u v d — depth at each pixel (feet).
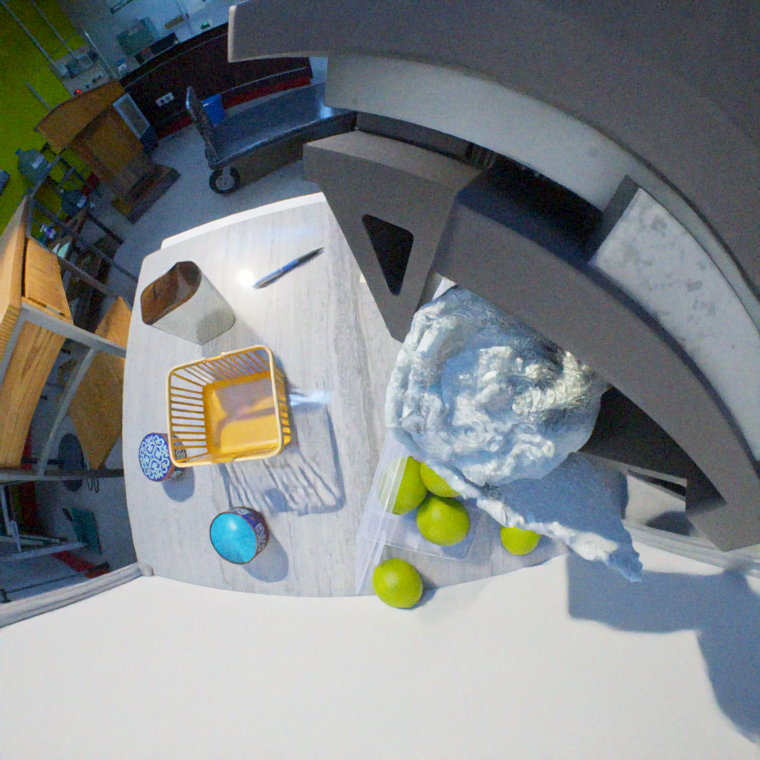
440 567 1.092
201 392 1.324
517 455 0.197
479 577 1.060
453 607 0.881
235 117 4.290
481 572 1.065
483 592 0.938
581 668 0.323
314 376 1.336
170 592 1.002
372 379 1.308
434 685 0.470
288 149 5.025
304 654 0.671
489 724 0.263
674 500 1.523
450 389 0.209
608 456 0.169
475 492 0.222
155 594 0.943
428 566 1.099
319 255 1.484
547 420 0.199
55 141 1.847
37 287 1.068
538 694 0.306
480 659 0.540
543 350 0.180
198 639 0.672
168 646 0.572
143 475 1.303
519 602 0.787
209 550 1.187
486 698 0.364
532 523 0.225
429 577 1.085
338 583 1.113
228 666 0.551
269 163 4.960
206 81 4.808
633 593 0.504
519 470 0.203
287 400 1.322
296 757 0.207
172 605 0.882
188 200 4.994
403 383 0.214
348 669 0.590
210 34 3.114
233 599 1.041
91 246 2.967
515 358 0.178
